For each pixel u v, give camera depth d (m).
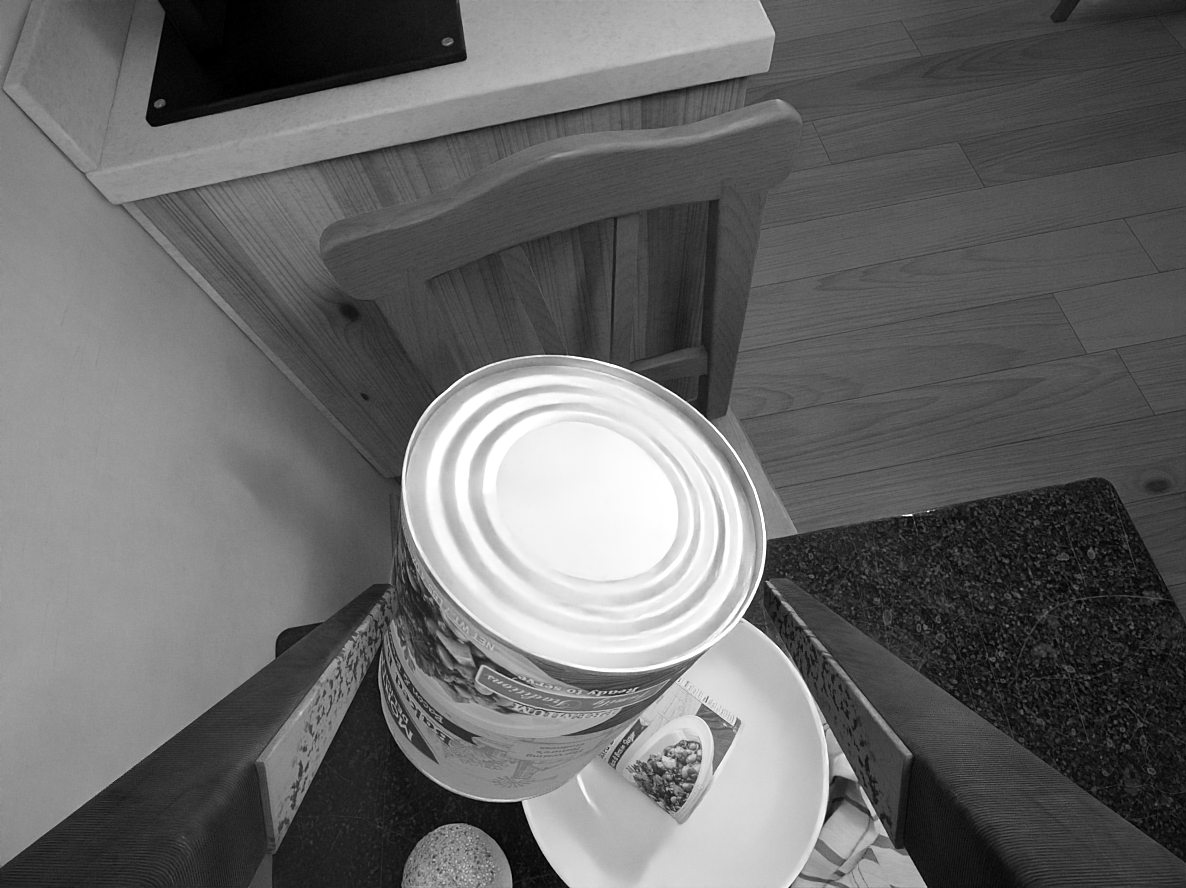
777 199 1.642
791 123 0.569
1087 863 0.061
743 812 0.458
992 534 0.529
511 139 0.651
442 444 0.137
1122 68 1.716
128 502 0.583
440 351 0.689
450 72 0.600
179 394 0.690
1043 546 0.521
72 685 0.484
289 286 0.786
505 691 0.126
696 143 0.572
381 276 0.596
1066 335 1.412
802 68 1.826
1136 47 1.743
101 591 0.531
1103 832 0.065
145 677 0.561
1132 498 1.257
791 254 1.569
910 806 0.080
